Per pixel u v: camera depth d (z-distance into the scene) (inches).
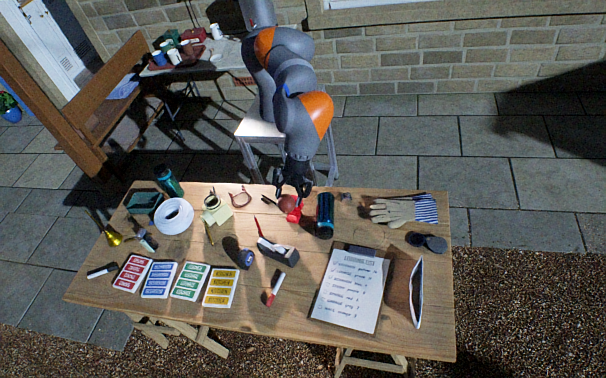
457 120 109.10
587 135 95.97
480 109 110.31
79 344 83.92
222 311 50.21
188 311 51.15
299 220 58.02
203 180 112.57
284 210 45.98
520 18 95.18
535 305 70.69
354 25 104.67
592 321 66.80
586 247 76.22
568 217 81.53
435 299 45.81
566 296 70.79
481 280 76.24
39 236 110.16
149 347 80.44
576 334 65.76
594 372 61.36
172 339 80.59
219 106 137.73
